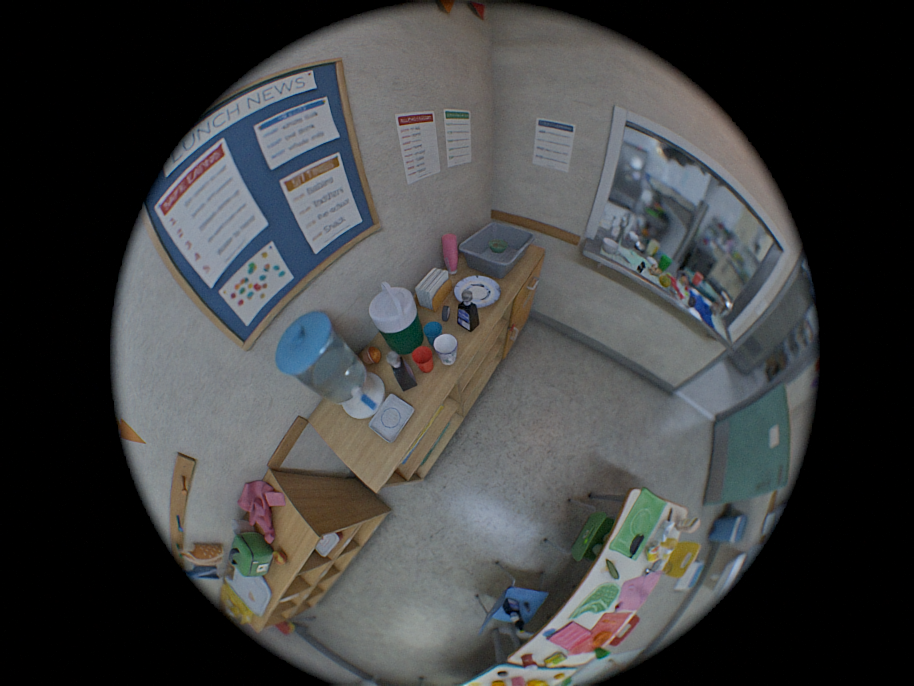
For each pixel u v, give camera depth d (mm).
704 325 695
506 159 903
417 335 788
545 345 1724
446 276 930
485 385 1570
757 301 358
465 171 835
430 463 1218
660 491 983
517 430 1387
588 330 1593
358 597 705
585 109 429
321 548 587
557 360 1647
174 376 170
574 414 1411
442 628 600
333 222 477
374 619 594
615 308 1279
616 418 1358
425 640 508
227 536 269
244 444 438
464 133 653
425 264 992
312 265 494
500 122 706
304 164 290
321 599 609
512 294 990
